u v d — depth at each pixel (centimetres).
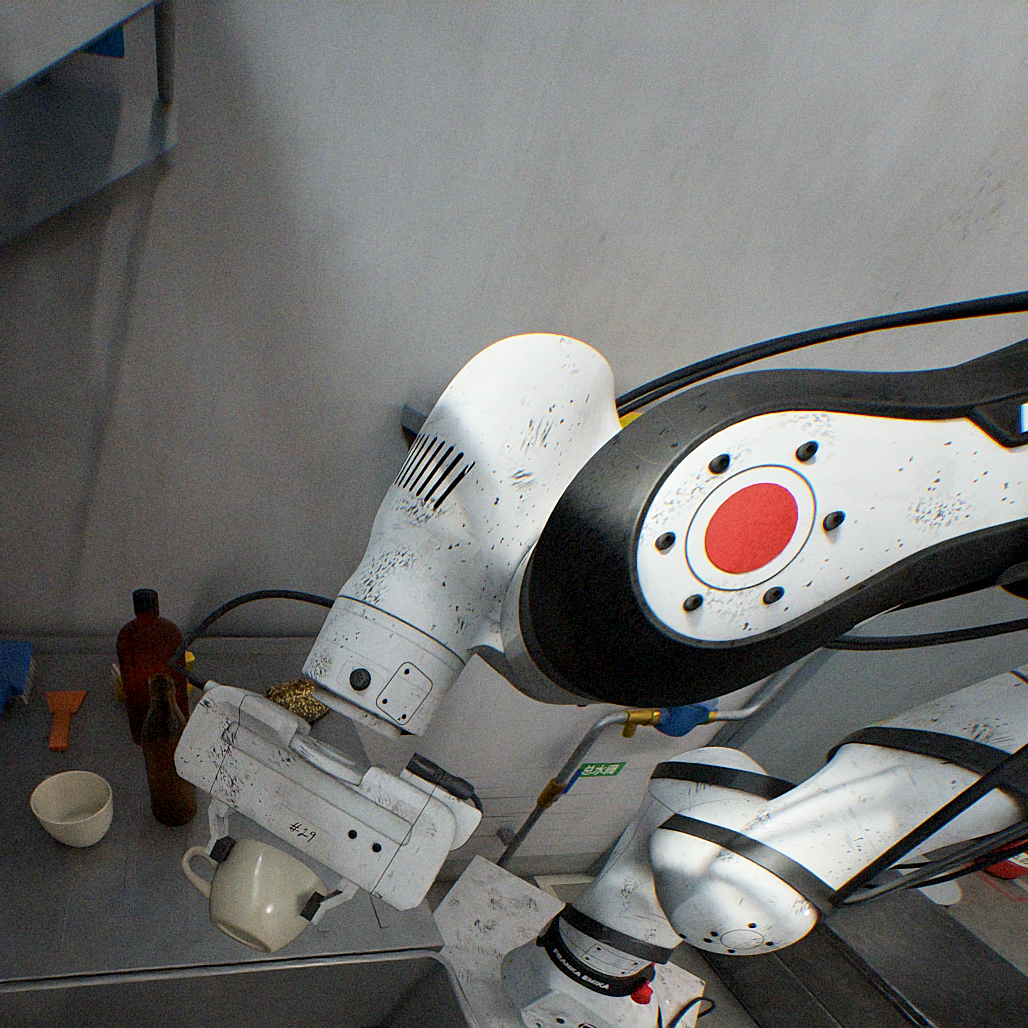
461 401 22.5
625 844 56.5
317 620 94.8
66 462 71.9
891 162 59.7
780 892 39.4
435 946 55.8
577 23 50.1
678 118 55.3
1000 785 33.7
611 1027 64.7
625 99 53.9
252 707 30.5
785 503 14.1
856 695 119.5
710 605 15.3
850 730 129.1
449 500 23.0
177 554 83.0
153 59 48.8
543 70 51.9
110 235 56.7
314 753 29.6
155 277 59.5
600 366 21.3
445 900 84.6
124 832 63.5
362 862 31.6
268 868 35.5
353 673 25.5
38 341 62.4
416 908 58.8
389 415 72.3
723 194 60.0
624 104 54.2
